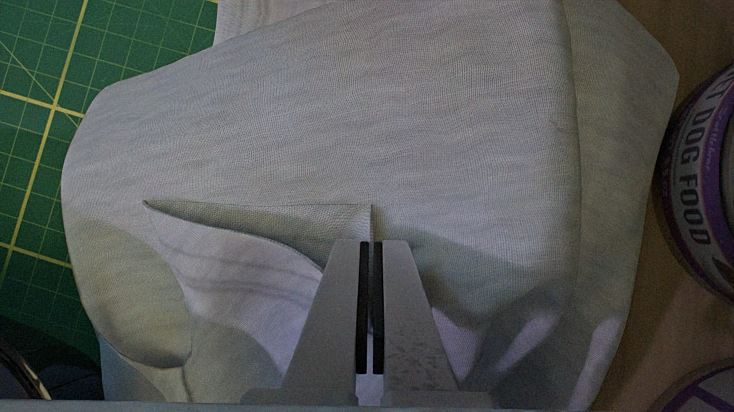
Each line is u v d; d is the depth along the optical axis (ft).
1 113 0.607
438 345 0.292
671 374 0.554
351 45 0.462
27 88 0.606
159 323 0.499
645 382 0.555
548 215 0.389
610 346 0.511
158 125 0.486
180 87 0.512
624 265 0.495
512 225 0.391
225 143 0.459
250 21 0.557
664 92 0.518
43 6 0.607
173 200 0.465
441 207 0.419
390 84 0.436
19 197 0.603
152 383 0.485
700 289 0.554
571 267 0.388
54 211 0.599
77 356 0.545
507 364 0.443
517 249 0.384
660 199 0.547
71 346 0.563
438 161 0.425
